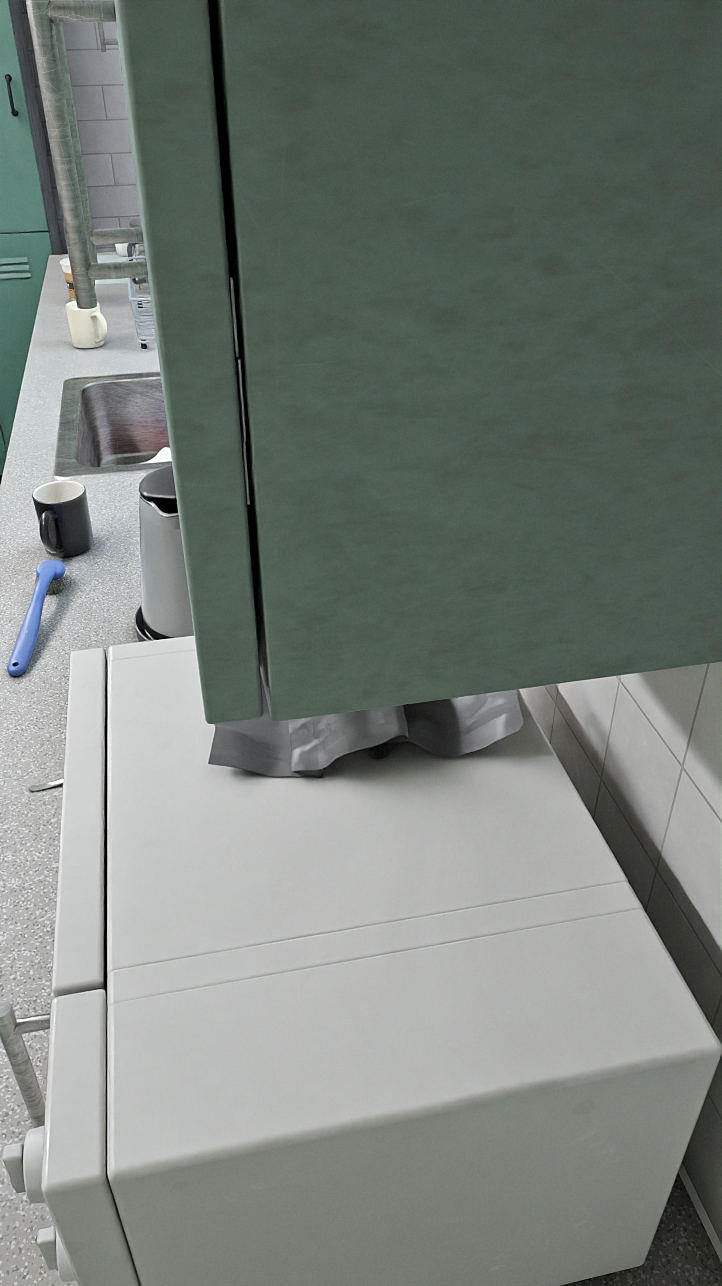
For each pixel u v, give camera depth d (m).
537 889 0.605
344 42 0.200
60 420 1.948
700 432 0.271
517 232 0.230
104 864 0.632
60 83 0.512
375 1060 0.510
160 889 0.606
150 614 1.263
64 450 1.827
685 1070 0.518
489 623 0.294
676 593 0.303
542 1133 0.525
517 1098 0.498
